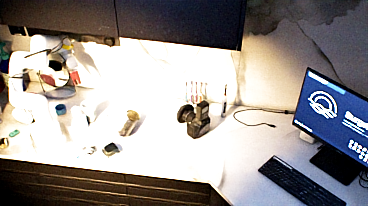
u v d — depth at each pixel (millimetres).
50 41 1847
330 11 1879
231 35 1636
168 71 2234
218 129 2196
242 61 2134
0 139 2005
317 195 1881
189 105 2152
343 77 2139
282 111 2346
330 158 2073
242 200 1853
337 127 1876
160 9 1585
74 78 2106
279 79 2193
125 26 1658
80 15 1643
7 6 1649
